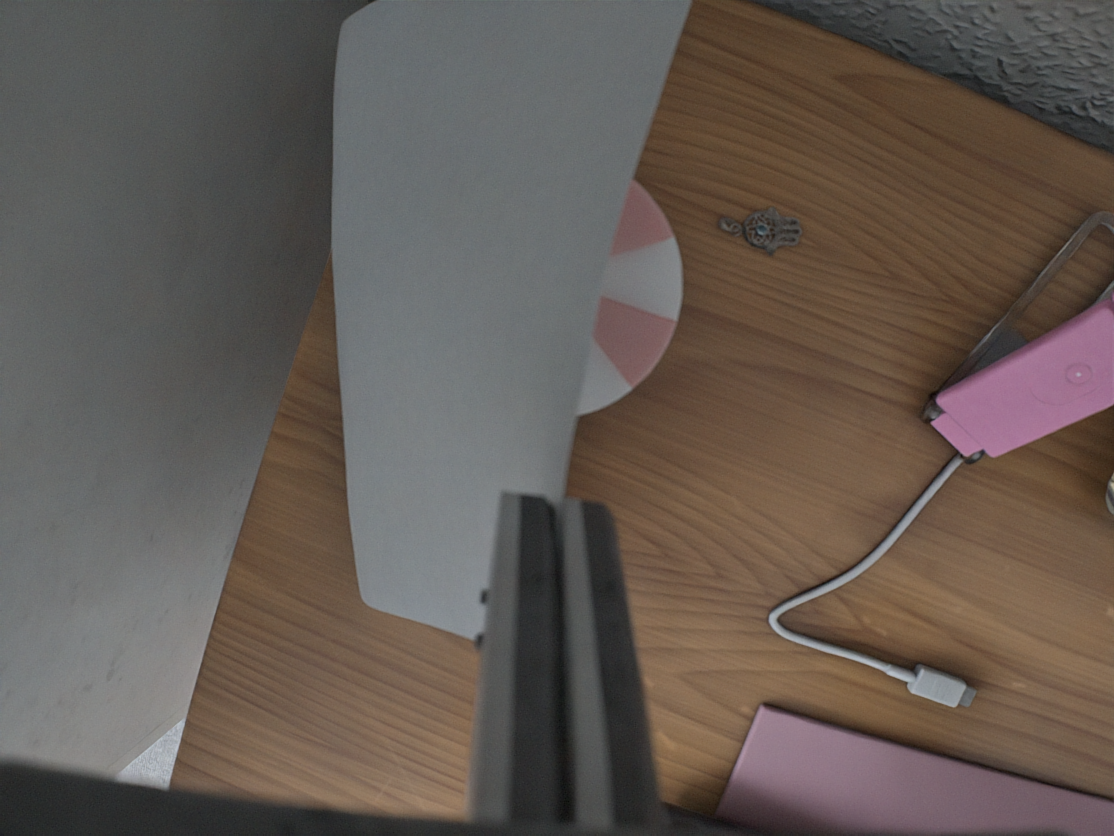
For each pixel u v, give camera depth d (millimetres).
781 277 265
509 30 175
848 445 269
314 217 460
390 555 216
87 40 230
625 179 117
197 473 432
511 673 74
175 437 392
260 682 293
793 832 280
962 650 273
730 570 276
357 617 287
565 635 85
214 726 296
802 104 259
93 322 291
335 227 230
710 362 270
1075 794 271
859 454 269
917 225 260
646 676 282
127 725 448
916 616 273
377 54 211
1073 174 254
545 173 138
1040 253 258
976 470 266
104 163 263
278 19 335
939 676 268
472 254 150
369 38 215
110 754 436
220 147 333
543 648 79
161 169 297
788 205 263
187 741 298
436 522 185
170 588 448
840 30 297
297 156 408
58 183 244
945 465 267
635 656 82
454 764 290
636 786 64
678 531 276
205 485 448
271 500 286
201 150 319
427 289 167
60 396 287
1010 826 274
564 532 101
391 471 202
